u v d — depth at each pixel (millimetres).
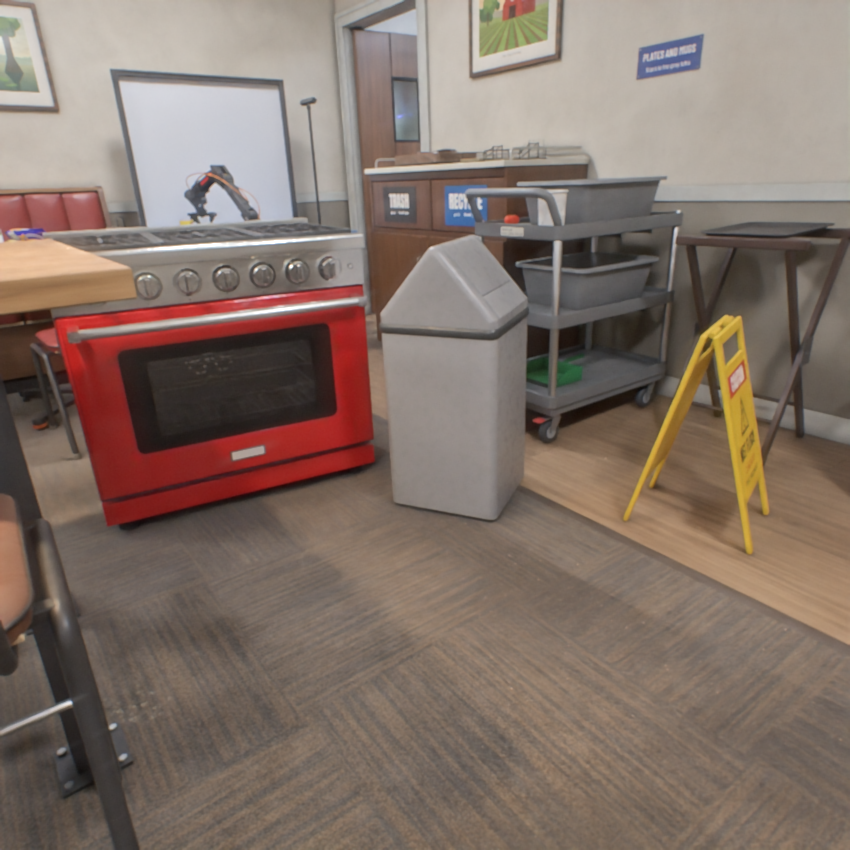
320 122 4629
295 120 4517
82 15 3641
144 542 1964
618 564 1760
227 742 1249
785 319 2525
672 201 2785
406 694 1346
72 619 696
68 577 1803
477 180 2963
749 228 2381
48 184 3758
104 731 724
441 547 1873
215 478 2099
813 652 1421
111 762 732
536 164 2875
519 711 1292
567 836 1048
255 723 1289
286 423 2122
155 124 3690
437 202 3236
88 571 1827
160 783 1170
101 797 735
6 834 1092
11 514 827
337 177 4823
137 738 1267
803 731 1226
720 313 2733
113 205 3980
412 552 1854
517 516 2027
